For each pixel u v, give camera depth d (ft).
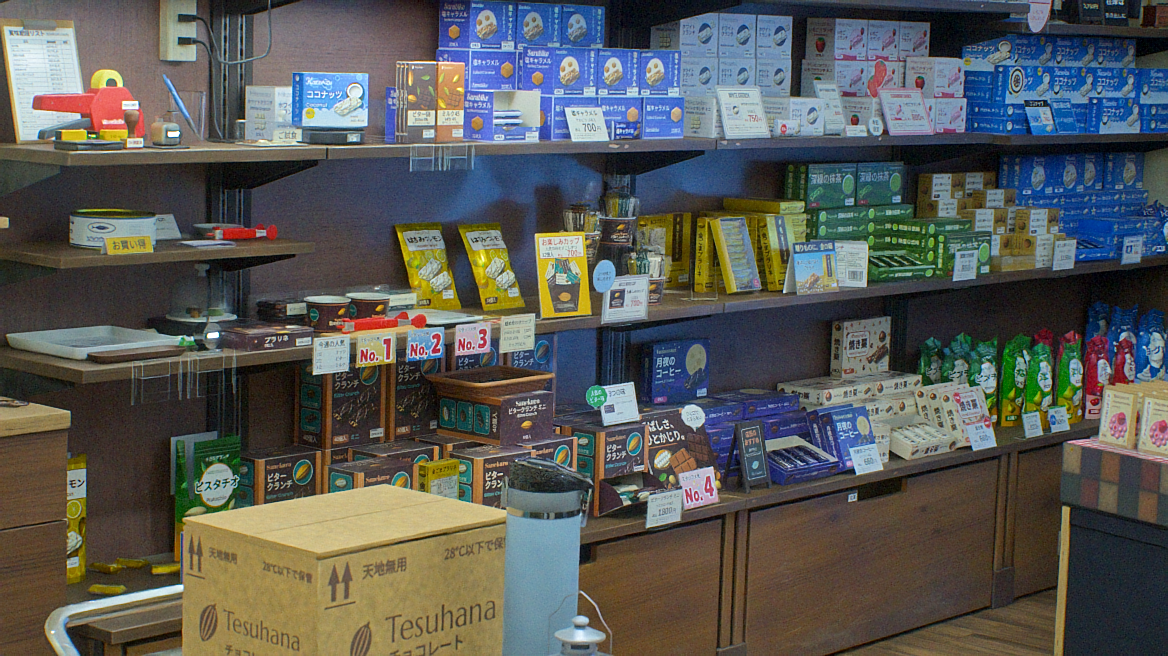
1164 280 23.507
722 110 17.676
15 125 13.726
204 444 14.864
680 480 16.966
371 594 7.915
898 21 20.030
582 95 16.556
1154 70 22.290
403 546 8.004
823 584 18.570
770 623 18.084
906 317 21.319
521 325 15.827
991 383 20.985
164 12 14.606
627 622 16.756
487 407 15.963
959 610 20.173
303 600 7.782
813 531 18.384
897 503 19.250
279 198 15.545
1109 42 22.371
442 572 8.165
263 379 15.615
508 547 8.115
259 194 15.411
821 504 18.426
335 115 14.856
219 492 15.005
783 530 18.078
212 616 8.118
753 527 17.778
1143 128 22.141
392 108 16.007
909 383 20.536
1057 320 23.454
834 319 20.526
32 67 13.870
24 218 14.045
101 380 13.254
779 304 18.045
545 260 16.110
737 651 17.760
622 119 16.877
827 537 18.540
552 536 8.038
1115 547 15.524
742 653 17.812
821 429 18.725
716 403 18.688
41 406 13.026
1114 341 22.740
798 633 18.384
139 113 13.927
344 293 16.083
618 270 18.192
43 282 14.199
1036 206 21.591
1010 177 21.793
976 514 20.209
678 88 17.352
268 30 15.315
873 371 20.716
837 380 20.177
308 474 15.474
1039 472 20.946
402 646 8.056
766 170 19.544
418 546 8.059
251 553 7.946
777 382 19.992
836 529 18.622
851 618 18.925
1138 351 22.530
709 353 18.906
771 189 19.626
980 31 20.457
